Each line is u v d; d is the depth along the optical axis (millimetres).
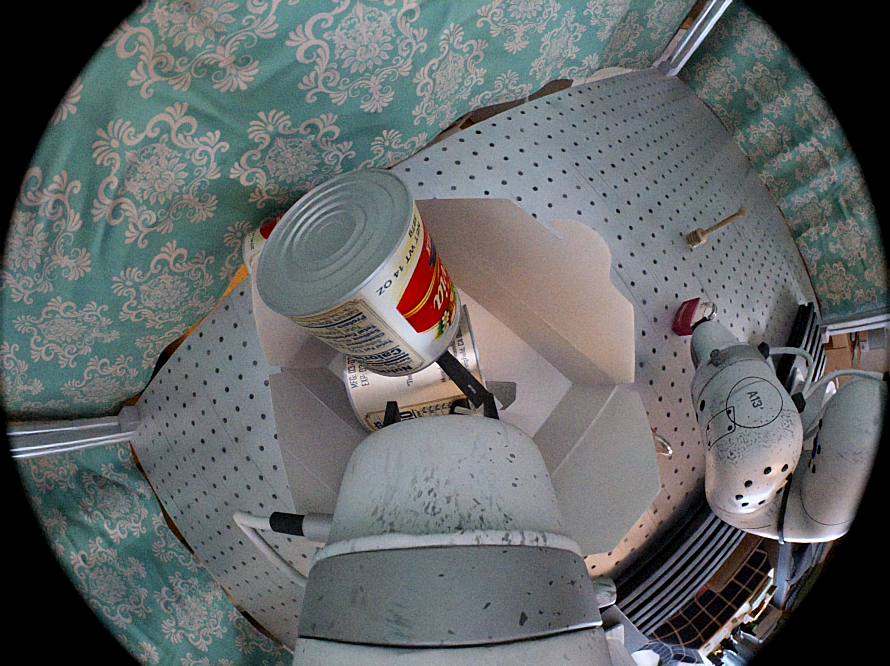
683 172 320
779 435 88
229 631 196
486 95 296
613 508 150
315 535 80
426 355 170
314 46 123
